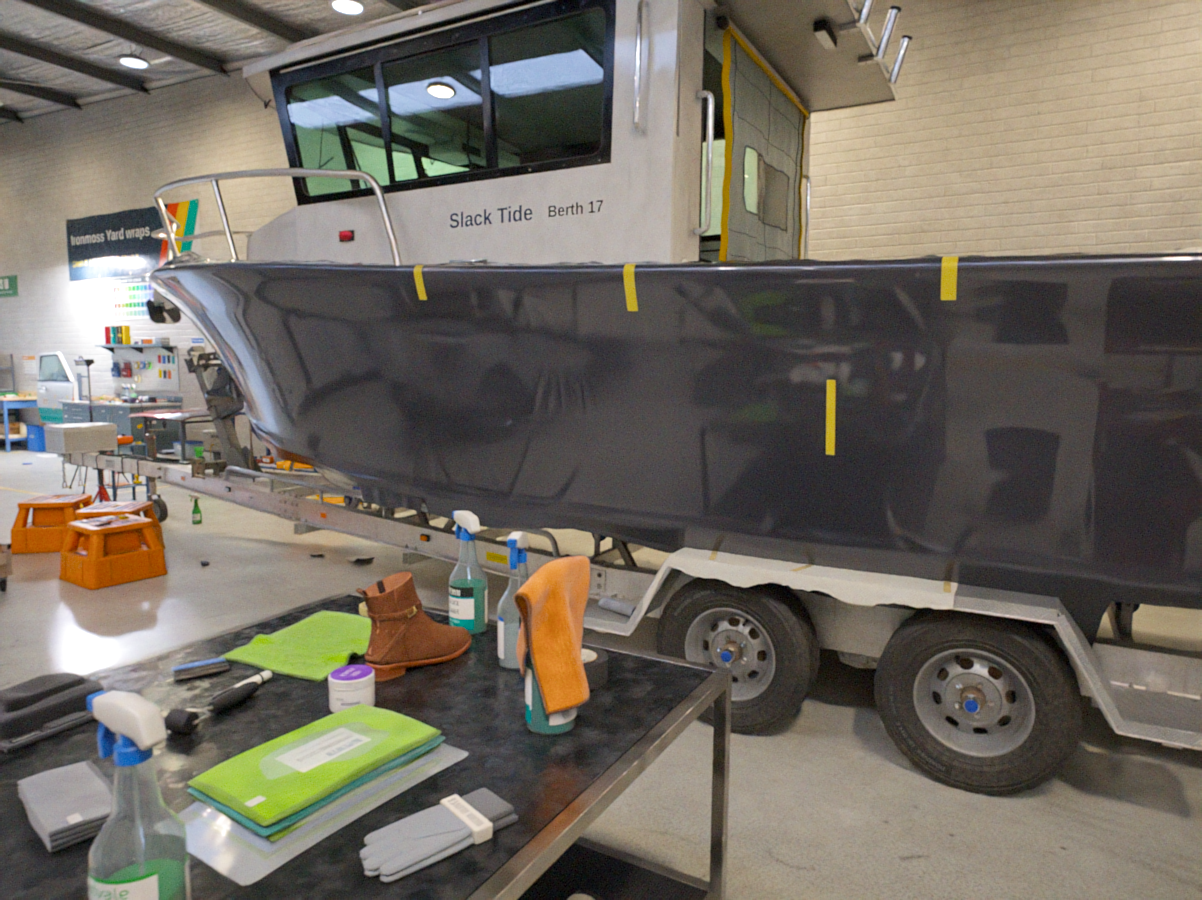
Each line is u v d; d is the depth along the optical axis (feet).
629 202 10.565
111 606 15.255
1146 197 17.795
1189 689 8.619
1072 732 8.204
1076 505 7.945
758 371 9.282
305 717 4.612
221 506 26.085
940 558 8.681
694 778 9.061
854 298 8.495
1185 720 7.764
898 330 8.411
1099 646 9.008
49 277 41.233
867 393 8.722
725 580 9.719
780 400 9.223
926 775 9.178
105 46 30.845
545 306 10.488
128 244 37.378
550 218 11.203
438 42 12.045
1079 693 8.364
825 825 8.151
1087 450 7.803
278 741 3.926
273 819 3.284
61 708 4.480
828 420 8.991
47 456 39.489
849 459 8.969
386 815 3.615
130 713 2.596
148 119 35.827
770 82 13.047
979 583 8.738
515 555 5.273
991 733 8.821
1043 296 7.641
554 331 10.564
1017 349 7.922
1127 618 10.772
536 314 10.616
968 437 8.310
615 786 3.924
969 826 8.158
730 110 11.299
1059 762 8.294
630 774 4.070
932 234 20.059
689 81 10.540
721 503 9.875
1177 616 15.269
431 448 12.186
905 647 8.952
